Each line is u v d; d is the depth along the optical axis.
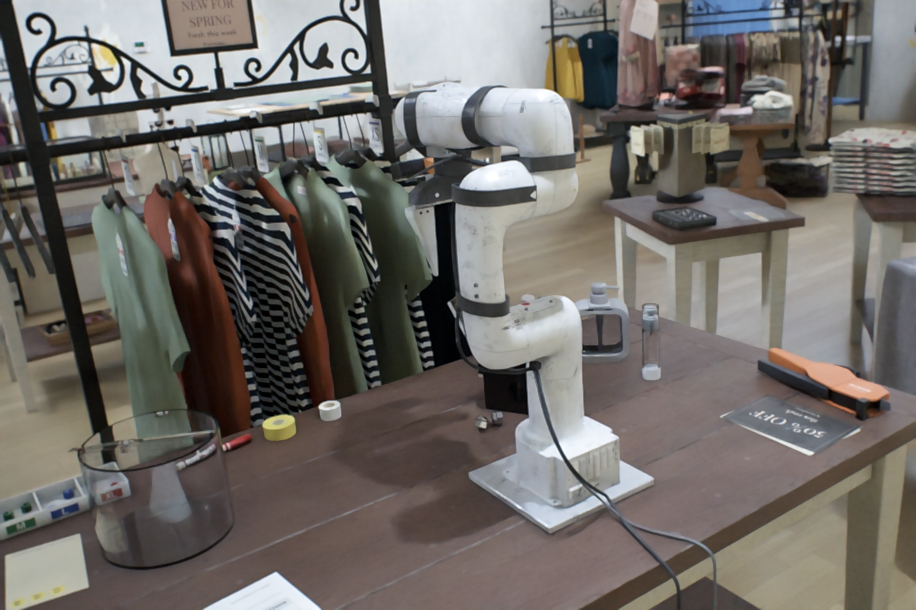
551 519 1.202
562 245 5.700
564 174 1.142
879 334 2.542
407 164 1.387
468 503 1.280
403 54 8.517
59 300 5.240
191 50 1.736
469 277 1.132
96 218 1.888
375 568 1.146
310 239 1.929
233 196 1.854
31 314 5.165
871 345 3.731
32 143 1.601
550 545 1.164
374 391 1.696
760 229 2.936
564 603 1.048
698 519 1.194
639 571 1.095
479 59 9.022
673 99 6.785
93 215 1.909
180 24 1.717
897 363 2.475
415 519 1.250
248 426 1.714
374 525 1.244
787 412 1.469
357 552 1.183
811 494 1.278
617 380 1.654
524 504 1.244
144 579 1.163
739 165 6.105
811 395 1.528
